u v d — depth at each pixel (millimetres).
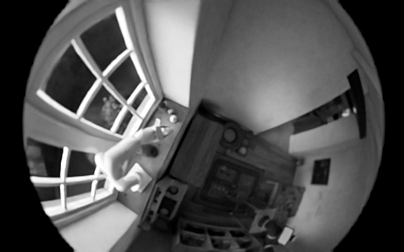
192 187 1582
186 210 1419
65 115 125
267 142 2085
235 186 1688
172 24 270
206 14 247
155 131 562
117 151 299
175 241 738
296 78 657
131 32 252
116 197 539
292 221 1083
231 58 852
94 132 298
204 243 874
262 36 525
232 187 1675
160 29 298
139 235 698
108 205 401
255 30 508
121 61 312
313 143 1427
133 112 592
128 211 504
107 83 297
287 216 1095
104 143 368
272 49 577
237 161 1845
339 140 737
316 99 657
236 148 1924
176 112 875
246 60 800
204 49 487
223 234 1144
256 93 1111
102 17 89
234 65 912
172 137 807
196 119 1439
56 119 85
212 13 276
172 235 1003
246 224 1426
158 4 182
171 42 358
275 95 983
